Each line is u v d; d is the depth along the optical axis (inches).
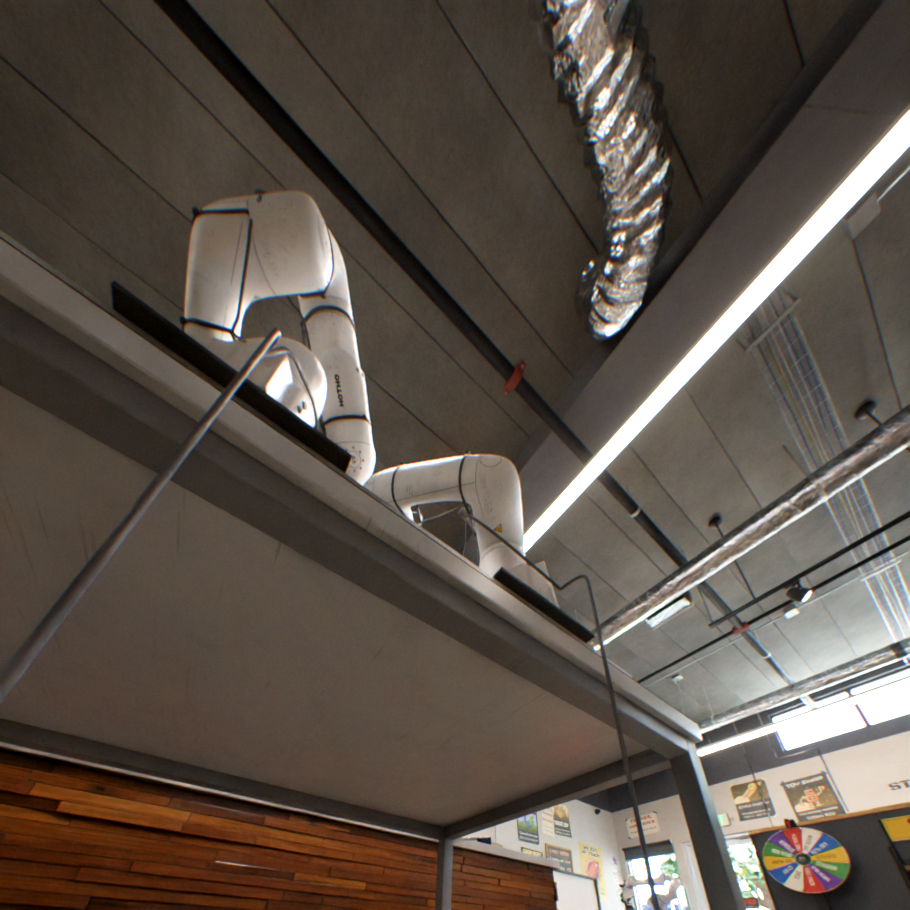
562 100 56.68
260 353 9.77
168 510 13.01
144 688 22.43
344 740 27.09
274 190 75.93
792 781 198.39
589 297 78.21
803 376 96.66
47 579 15.77
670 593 124.69
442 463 22.47
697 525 130.77
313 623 17.32
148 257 84.09
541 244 80.36
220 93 67.45
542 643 17.83
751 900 200.98
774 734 211.40
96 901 33.43
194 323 17.94
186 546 14.18
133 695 23.13
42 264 9.74
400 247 71.98
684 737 24.36
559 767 29.53
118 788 37.18
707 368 96.09
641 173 61.28
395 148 71.40
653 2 59.60
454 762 29.52
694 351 61.44
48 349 8.89
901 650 146.66
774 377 97.04
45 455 11.66
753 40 61.75
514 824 216.22
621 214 65.58
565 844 236.29
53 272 9.85
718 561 114.02
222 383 11.87
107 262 84.96
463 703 22.43
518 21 61.22
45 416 10.78
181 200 77.41
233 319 19.81
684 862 229.76
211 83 66.69
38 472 12.10
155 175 74.99
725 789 223.35
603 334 81.53
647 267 70.83
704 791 22.89
